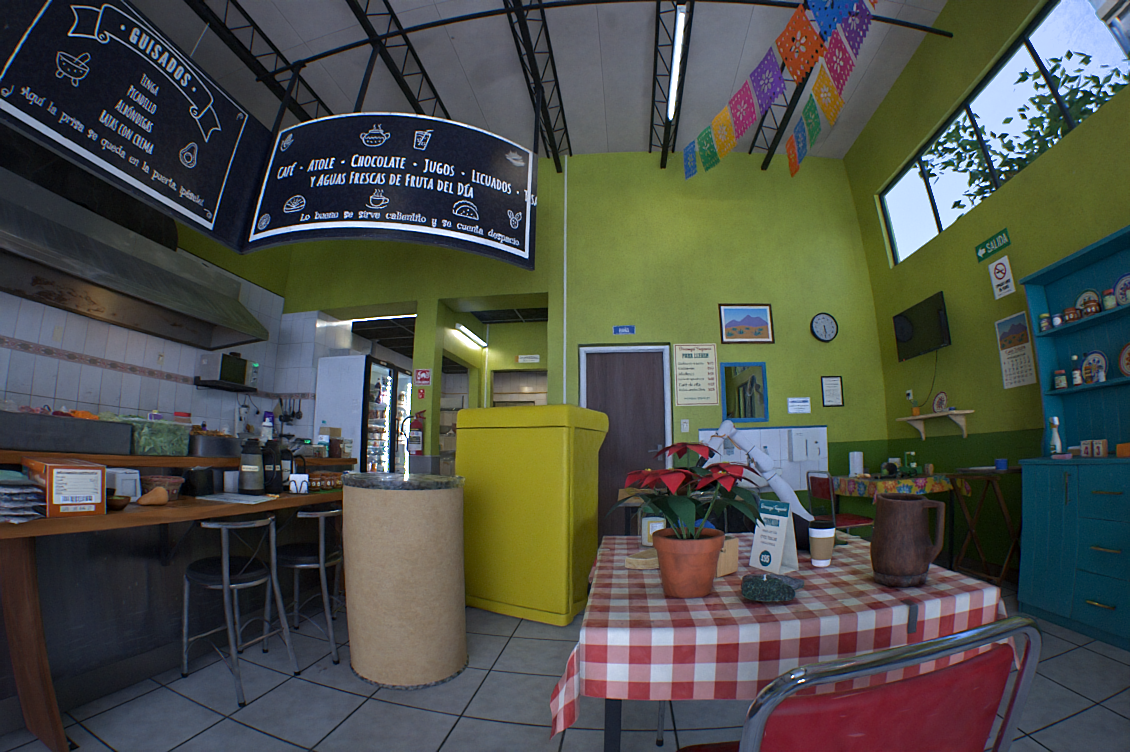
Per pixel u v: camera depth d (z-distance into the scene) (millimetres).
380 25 2675
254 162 2406
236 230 2336
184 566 1436
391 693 1478
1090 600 1135
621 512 4084
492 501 2622
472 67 3258
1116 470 1107
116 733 765
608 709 657
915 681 325
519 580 2465
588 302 4324
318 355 4714
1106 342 1384
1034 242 1851
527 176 3036
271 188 2429
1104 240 1217
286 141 2483
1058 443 1537
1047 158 1607
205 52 2469
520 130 4166
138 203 2426
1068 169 1474
